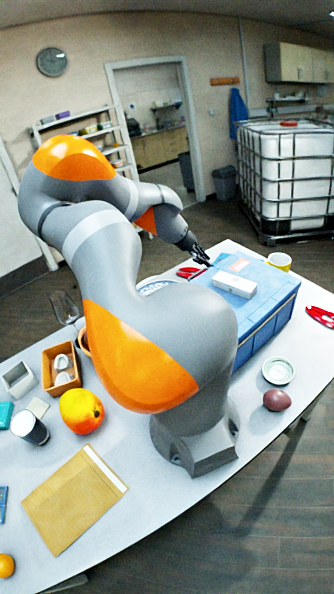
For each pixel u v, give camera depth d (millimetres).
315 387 651
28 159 2345
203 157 3488
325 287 2076
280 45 2730
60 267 3154
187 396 354
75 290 2712
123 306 356
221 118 3293
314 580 708
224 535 964
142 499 522
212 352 349
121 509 508
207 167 3612
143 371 326
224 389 465
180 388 336
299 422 1318
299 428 1292
